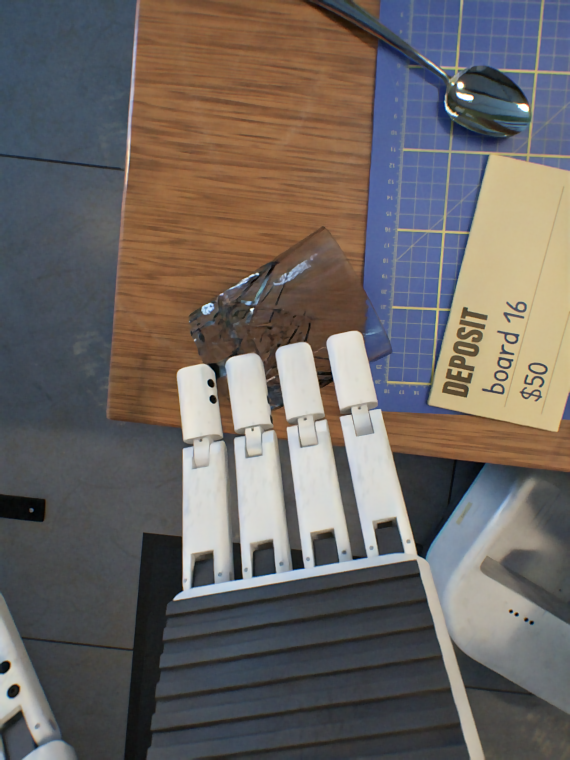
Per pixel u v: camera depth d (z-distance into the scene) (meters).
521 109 0.313
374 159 0.330
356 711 0.118
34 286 1.252
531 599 0.960
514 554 1.097
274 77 0.326
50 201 1.228
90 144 1.212
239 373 0.195
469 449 0.354
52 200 1.228
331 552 0.161
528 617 0.943
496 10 0.319
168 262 0.341
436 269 0.338
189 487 0.181
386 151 0.329
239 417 0.190
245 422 0.189
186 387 0.196
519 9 0.318
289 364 0.192
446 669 0.125
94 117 1.205
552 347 0.339
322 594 0.141
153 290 0.343
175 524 1.322
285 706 0.121
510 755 1.394
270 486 0.175
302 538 0.164
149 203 0.336
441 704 0.115
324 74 0.326
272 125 0.330
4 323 1.264
